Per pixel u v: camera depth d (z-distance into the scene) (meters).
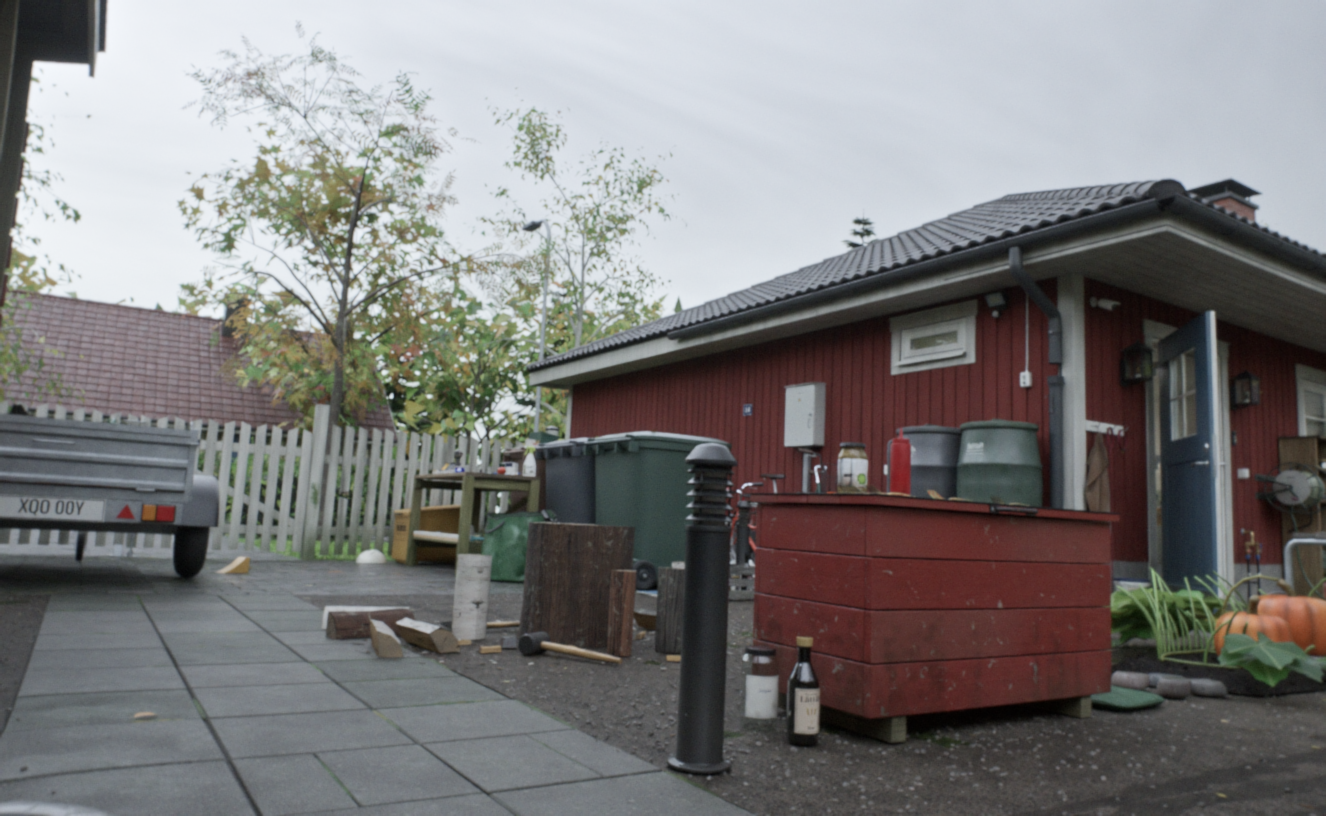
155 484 4.427
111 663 2.476
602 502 6.332
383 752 1.724
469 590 3.312
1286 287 6.734
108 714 1.897
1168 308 7.332
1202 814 1.567
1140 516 6.856
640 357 10.923
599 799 1.500
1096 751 2.003
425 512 7.682
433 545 7.573
